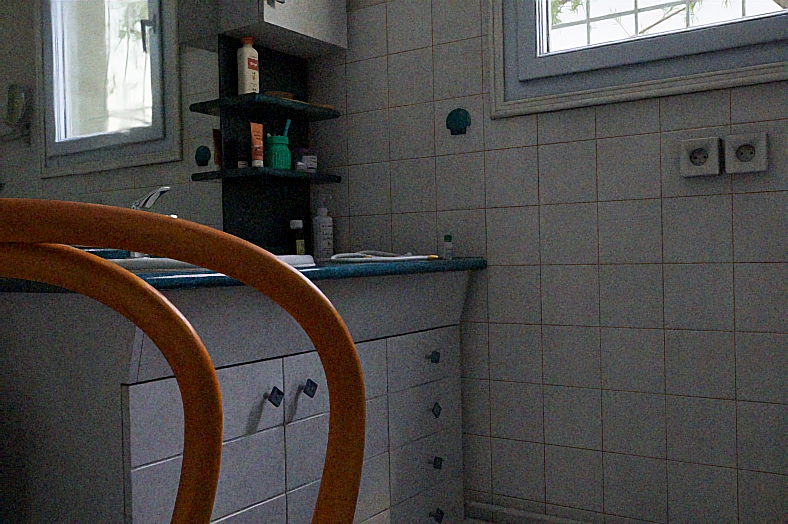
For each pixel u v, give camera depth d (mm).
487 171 2014
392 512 1758
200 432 401
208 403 401
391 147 2185
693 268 1726
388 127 2190
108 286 386
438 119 2095
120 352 1181
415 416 1844
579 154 1871
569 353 1897
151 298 393
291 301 397
